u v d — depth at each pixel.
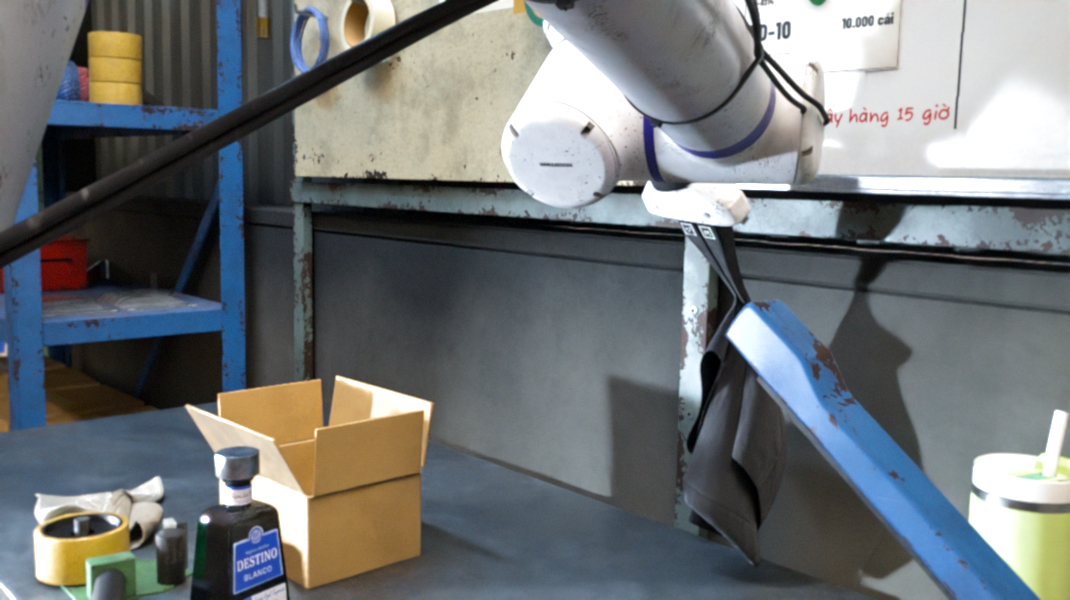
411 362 1.759
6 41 0.279
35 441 1.626
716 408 1.076
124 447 1.602
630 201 1.304
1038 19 0.899
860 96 1.032
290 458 1.267
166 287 2.552
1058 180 0.838
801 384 0.735
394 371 1.801
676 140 0.716
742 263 1.215
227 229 2.097
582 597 1.067
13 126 0.287
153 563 1.127
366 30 1.704
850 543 1.134
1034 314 0.968
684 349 1.260
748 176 0.784
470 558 1.169
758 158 0.764
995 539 0.856
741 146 0.732
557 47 0.870
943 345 1.038
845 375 1.125
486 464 1.549
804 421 0.735
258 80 2.356
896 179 0.945
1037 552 0.839
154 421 1.770
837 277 1.120
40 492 1.373
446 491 1.414
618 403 1.391
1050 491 0.832
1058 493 0.832
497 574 1.124
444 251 1.667
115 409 2.313
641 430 1.362
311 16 1.772
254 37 2.350
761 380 0.777
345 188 1.820
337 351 1.944
